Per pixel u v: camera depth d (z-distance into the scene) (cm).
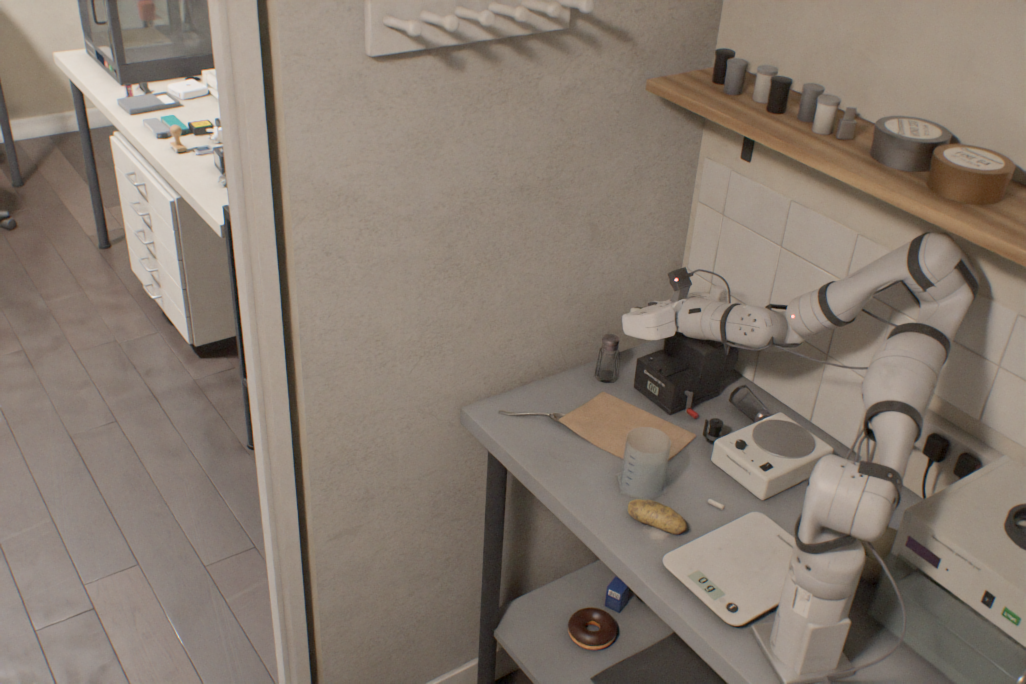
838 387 192.1
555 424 195.4
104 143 510.0
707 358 197.7
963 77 155.6
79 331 369.1
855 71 171.0
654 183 202.7
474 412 197.1
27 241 422.4
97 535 285.0
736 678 149.4
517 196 184.1
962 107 157.1
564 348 210.5
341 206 164.2
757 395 207.1
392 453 196.6
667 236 212.3
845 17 169.7
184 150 311.1
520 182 183.0
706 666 219.4
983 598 140.9
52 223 436.7
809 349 195.4
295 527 191.3
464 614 233.7
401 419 193.8
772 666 149.2
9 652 250.4
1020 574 138.3
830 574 137.7
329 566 201.4
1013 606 137.4
